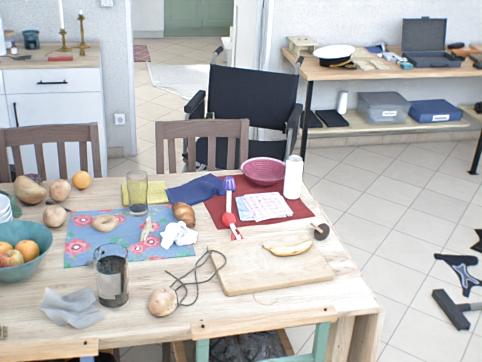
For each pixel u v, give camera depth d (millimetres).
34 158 3496
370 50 3992
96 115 3444
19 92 3286
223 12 6764
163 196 2177
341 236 3363
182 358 1906
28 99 3316
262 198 2200
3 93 3271
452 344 2639
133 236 1977
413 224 3510
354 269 1877
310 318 1539
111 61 3783
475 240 3388
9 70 3217
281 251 1870
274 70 4042
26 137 2341
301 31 3945
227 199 2072
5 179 2366
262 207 2143
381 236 3381
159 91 5290
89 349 1406
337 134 4396
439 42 3899
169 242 1916
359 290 1786
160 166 2489
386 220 3536
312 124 3965
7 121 3353
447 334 2694
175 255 1894
